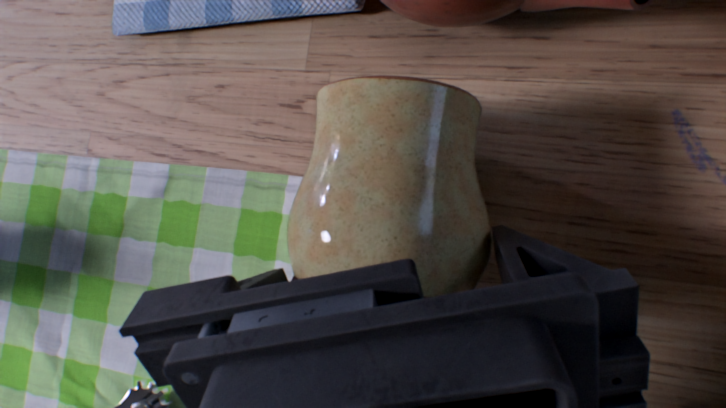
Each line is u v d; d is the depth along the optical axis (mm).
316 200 167
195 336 140
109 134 288
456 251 163
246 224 256
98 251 280
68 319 280
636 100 212
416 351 105
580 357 112
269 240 251
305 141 253
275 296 129
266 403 103
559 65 222
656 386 198
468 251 166
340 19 255
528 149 222
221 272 257
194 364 117
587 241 211
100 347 272
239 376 112
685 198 203
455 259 163
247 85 266
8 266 297
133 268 272
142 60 287
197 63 276
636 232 206
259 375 111
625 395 148
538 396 119
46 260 289
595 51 219
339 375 105
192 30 280
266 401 104
